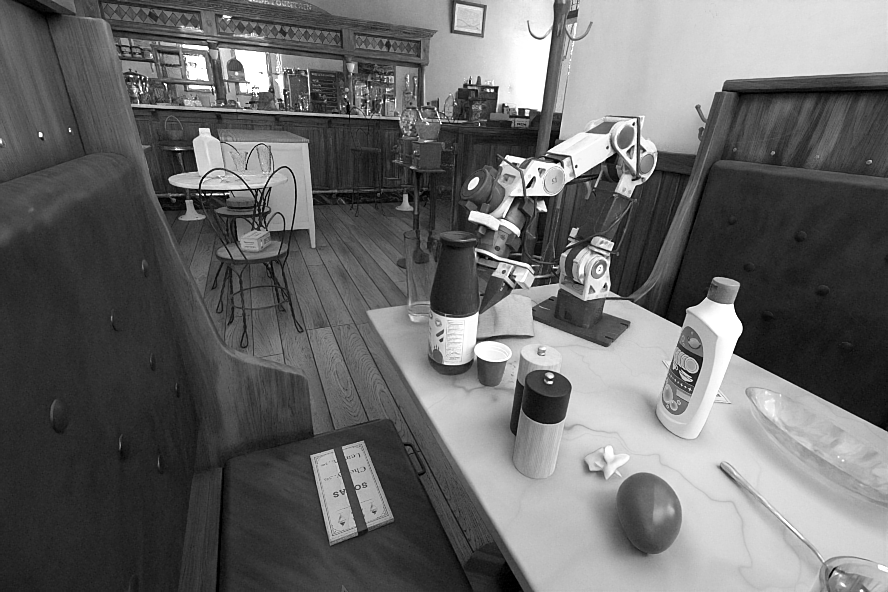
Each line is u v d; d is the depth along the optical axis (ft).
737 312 3.485
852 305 2.791
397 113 18.221
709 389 1.650
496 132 9.633
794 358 3.144
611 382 2.151
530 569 1.234
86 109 1.796
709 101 3.893
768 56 3.417
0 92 1.266
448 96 26.495
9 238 0.864
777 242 3.149
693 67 3.989
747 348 3.448
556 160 2.199
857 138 2.806
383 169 17.664
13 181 1.120
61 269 1.059
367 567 2.097
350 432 2.971
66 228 1.118
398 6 23.334
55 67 1.676
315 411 5.452
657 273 3.945
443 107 26.639
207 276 9.498
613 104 4.902
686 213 3.732
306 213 11.355
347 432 2.969
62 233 1.091
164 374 1.874
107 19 18.649
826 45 3.074
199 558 2.208
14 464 0.775
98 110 1.814
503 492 1.483
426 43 24.092
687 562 1.278
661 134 4.386
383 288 9.375
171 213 14.632
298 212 11.245
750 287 3.366
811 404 2.063
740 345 3.497
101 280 1.306
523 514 1.405
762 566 1.279
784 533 1.389
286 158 10.593
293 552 2.149
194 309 2.304
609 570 1.243
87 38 1.712
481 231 2.022
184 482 1.958
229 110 14.308
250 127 15.053
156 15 19.266
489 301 2.019
